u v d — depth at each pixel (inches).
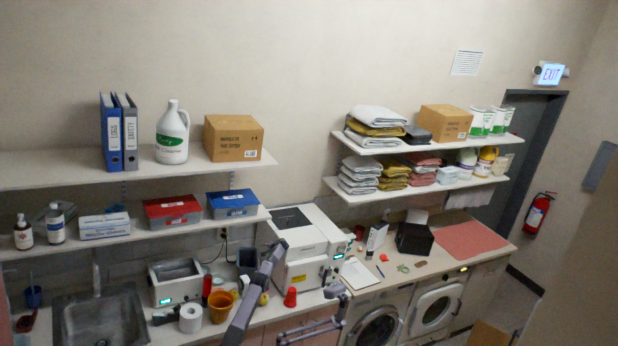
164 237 98.97
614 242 42.67
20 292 87.16
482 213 175.89
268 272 78.62
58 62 73.44
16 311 83.95
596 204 43.85
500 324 156.57
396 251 124.47
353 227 130.22
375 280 110.34
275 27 90.27
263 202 109.51
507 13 123.66
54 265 88.71
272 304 97.28
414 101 120.60
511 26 126.98
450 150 138.67
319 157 112.22
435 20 111.33
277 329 97.58
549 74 144.15
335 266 104.46
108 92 79.54
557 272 47.92
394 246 126.69
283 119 101.42
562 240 166.57
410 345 133.83
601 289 44.06
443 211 150.69
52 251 72.98
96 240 77.10
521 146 168.17
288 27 91.74
